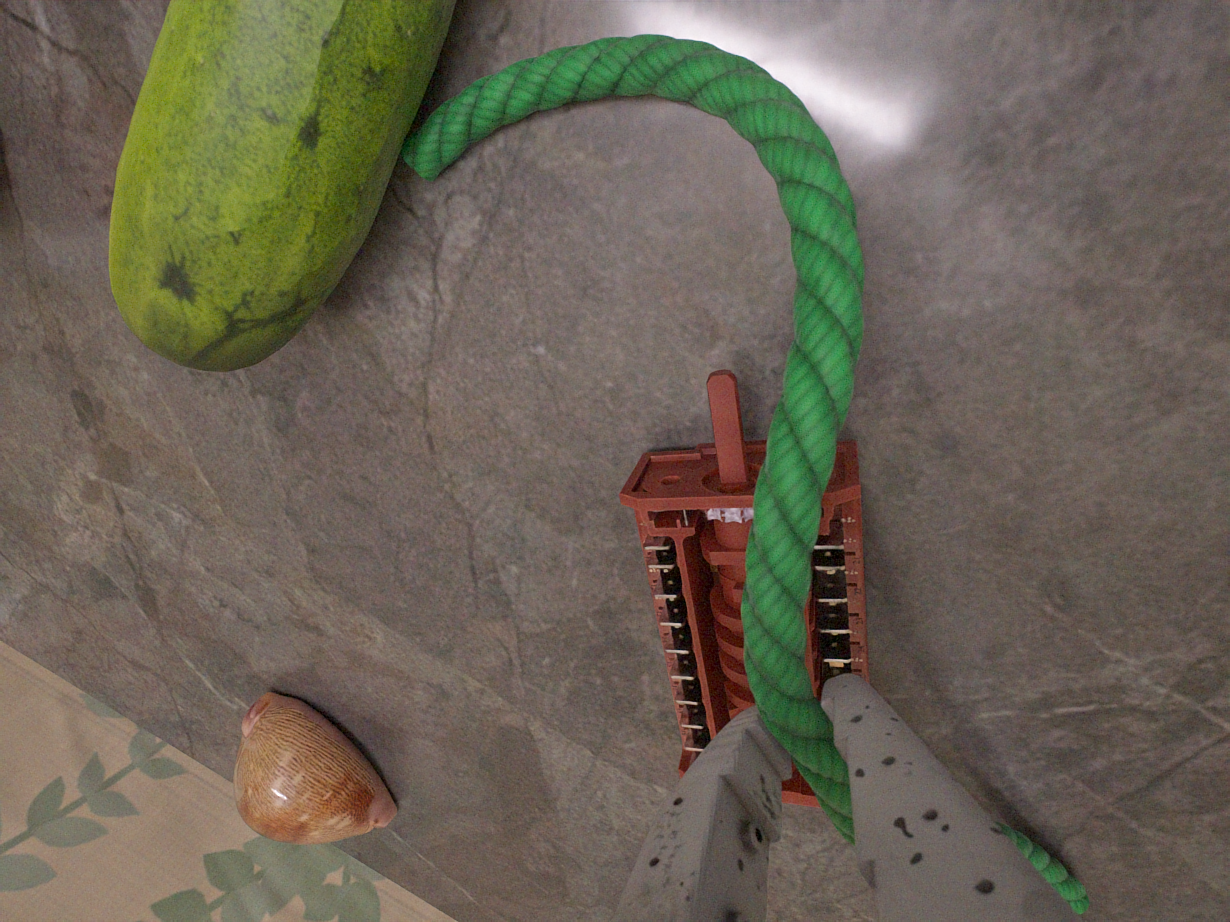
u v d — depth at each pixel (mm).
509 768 238
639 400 156
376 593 217
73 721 305
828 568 130
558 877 260
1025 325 124
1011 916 56
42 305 205
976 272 123
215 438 208
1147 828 166
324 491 203
